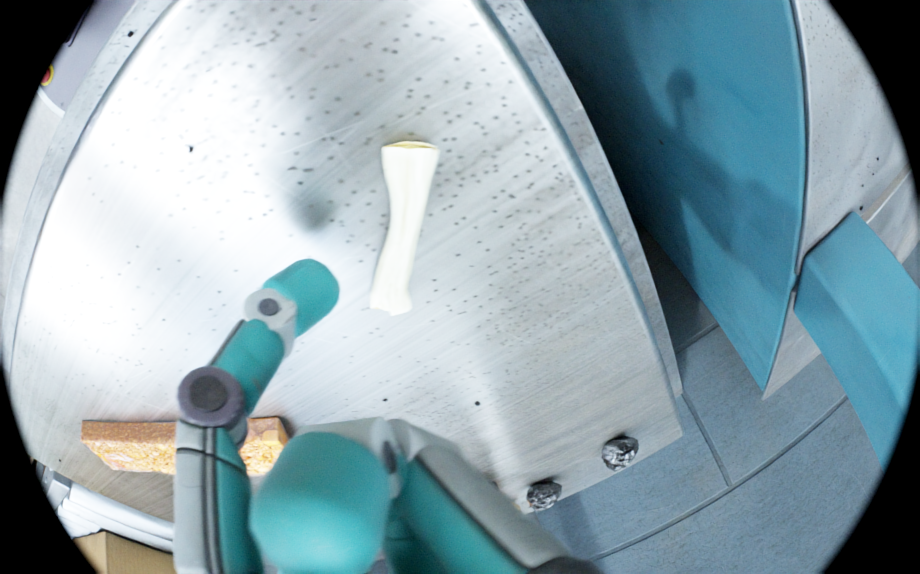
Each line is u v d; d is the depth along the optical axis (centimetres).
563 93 19.2
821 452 35.0
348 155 10.9
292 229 12.0
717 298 45.8
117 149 8.3
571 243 15.1
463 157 11.8
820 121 13.2
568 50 42.8
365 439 5.8
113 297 11.5
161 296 12.2
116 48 11.2
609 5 25.3
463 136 11.3
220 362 7.8
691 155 30.8
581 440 29.8
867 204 19.5
